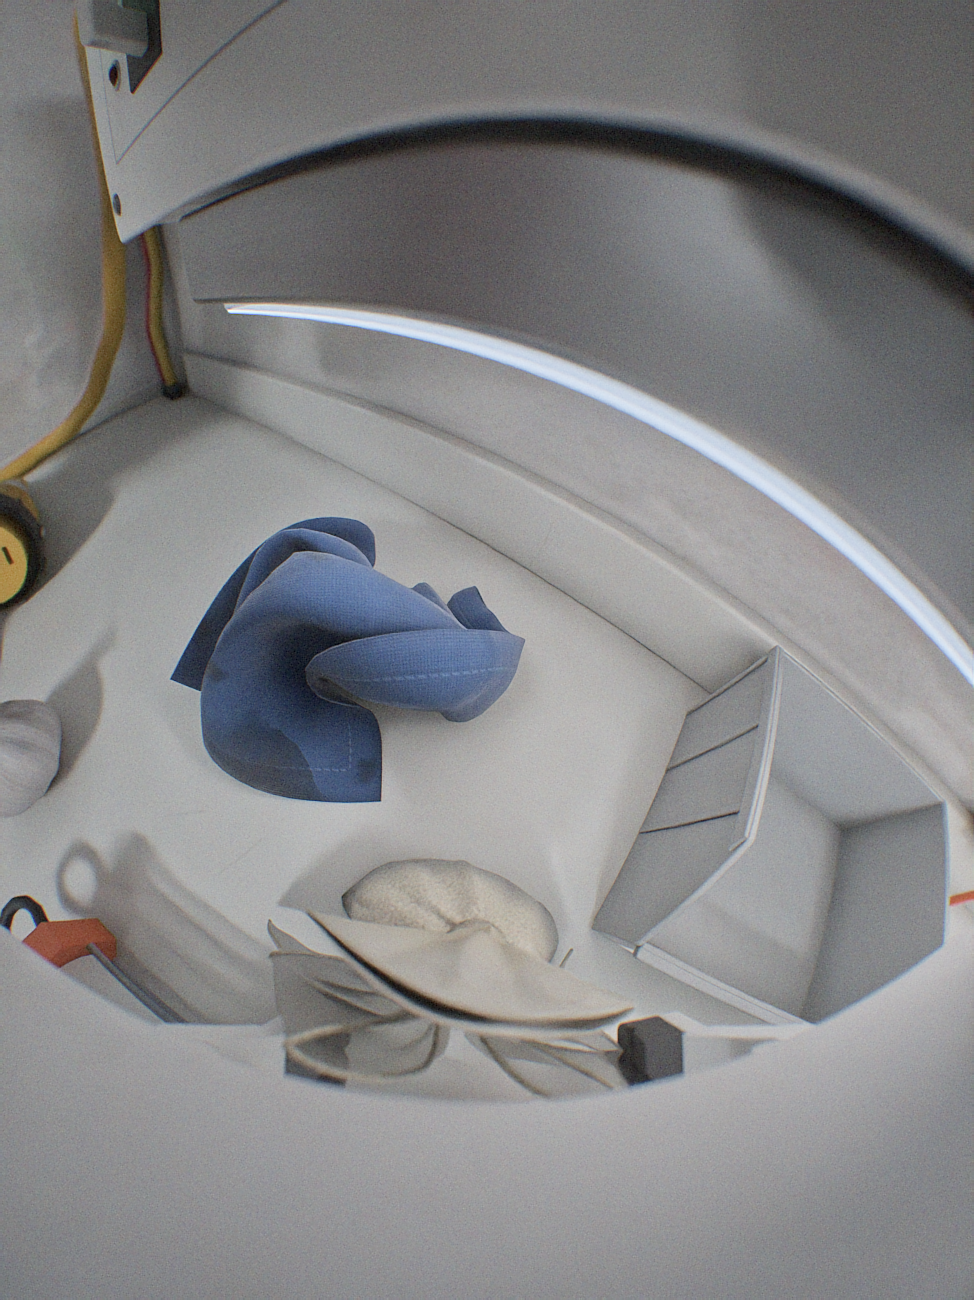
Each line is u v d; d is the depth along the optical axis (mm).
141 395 328
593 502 187
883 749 112
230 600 150
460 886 92
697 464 138
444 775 154
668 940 119
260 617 103
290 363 241
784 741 152
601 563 192
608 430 154
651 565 173
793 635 156
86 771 117
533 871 136
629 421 144
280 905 112
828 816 156
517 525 211
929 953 60
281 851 124
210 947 95
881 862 113
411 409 213
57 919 77
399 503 253
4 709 87
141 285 243
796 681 129
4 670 125
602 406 147
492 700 144
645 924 96
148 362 327
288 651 135
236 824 125
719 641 174
